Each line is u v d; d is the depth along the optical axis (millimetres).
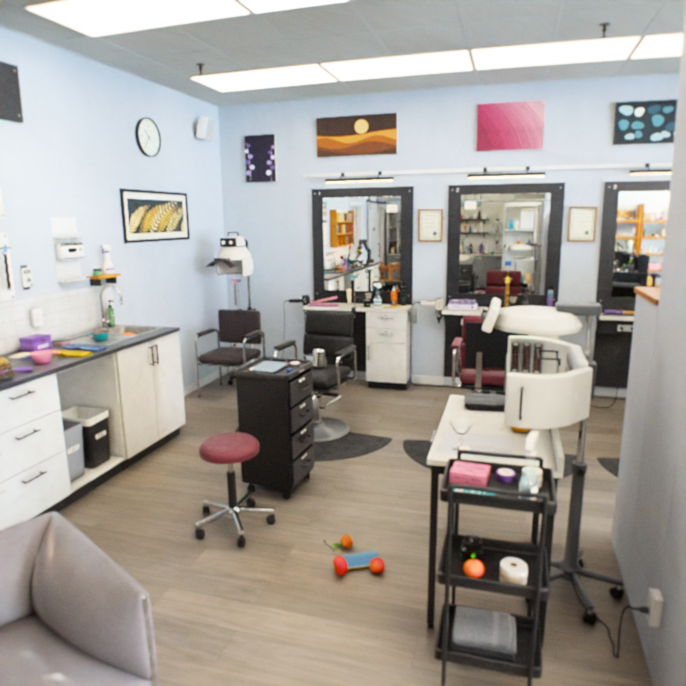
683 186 2065
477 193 5511
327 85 5264
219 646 2330
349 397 5660
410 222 5758
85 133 4251
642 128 4979
